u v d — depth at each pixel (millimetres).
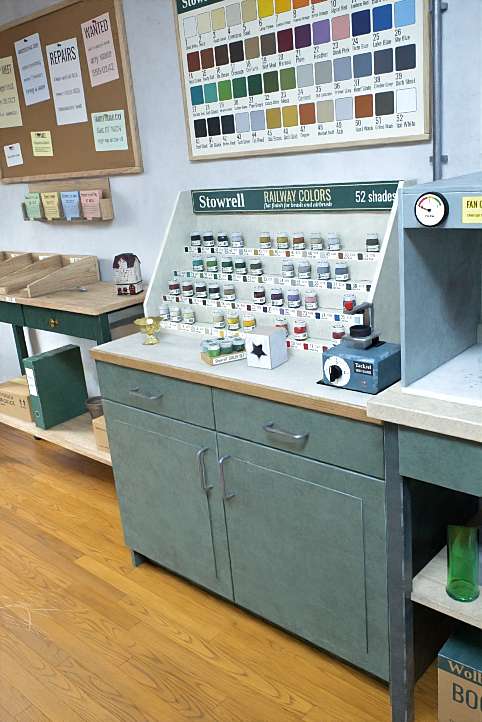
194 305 2163
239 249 2128
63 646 2004
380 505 1494
